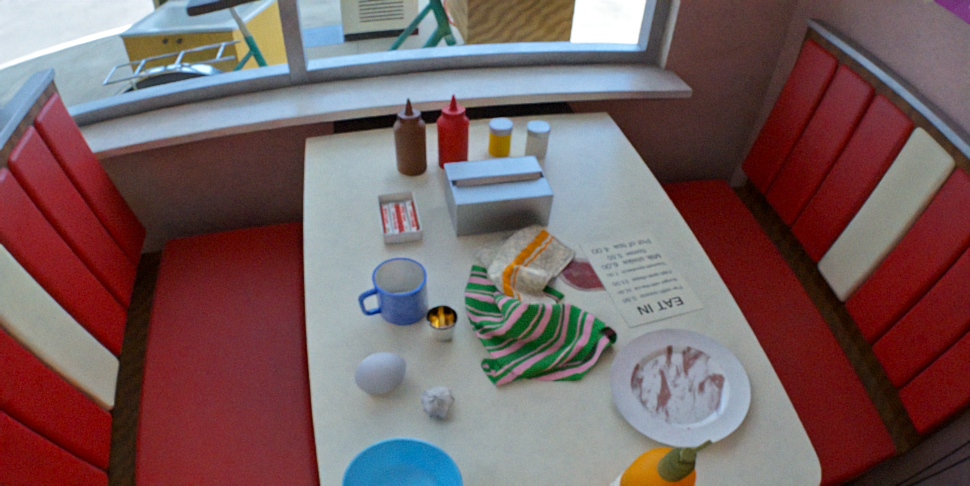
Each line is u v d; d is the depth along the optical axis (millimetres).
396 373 787
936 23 853
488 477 727
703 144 1721
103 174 1149
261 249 1381
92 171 1097
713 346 868
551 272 986
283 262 1352
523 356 858
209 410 1054
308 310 921
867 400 1084
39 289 828
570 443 766
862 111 1112
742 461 736
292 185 1542
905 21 945
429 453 704
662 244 1053
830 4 1179
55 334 847
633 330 910
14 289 749
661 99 1543
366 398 810
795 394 1108
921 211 981
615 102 1526
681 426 772
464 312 929
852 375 1136
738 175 1836
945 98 901
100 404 949
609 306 945
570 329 892
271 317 1233
